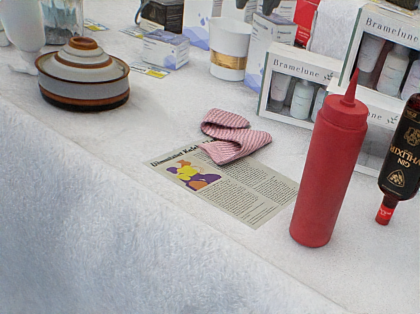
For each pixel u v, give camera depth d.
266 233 0.475
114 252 0.448
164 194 0.481
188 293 0.422
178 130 0.601
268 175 0.572
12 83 0.580
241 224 0.476
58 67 0.543
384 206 0.537
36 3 0.563
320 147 0.402
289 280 0.392
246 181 0.546
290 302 0.390
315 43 0.865
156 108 0.630
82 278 0.475
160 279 0.432
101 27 0.837
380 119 0.595
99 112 0.582
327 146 0.397
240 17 0.821
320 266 0.456
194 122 0.632
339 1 0.801
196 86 0.734
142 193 0.435
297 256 0.459
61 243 0.475
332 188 0.425
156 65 0.760
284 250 0.461
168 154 0.546
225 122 0.633
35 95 0.572
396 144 0.481
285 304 0.392
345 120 0.382
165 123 0.603
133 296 0.447
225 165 0.562
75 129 0.534
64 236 0.471
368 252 0.499
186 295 0.423
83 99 0.556
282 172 0.588
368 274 0.468
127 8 0.984
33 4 0.558
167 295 0.431
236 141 0.582
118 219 0.444
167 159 0.536
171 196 0.482
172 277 0.427
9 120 0.489
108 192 0.447
